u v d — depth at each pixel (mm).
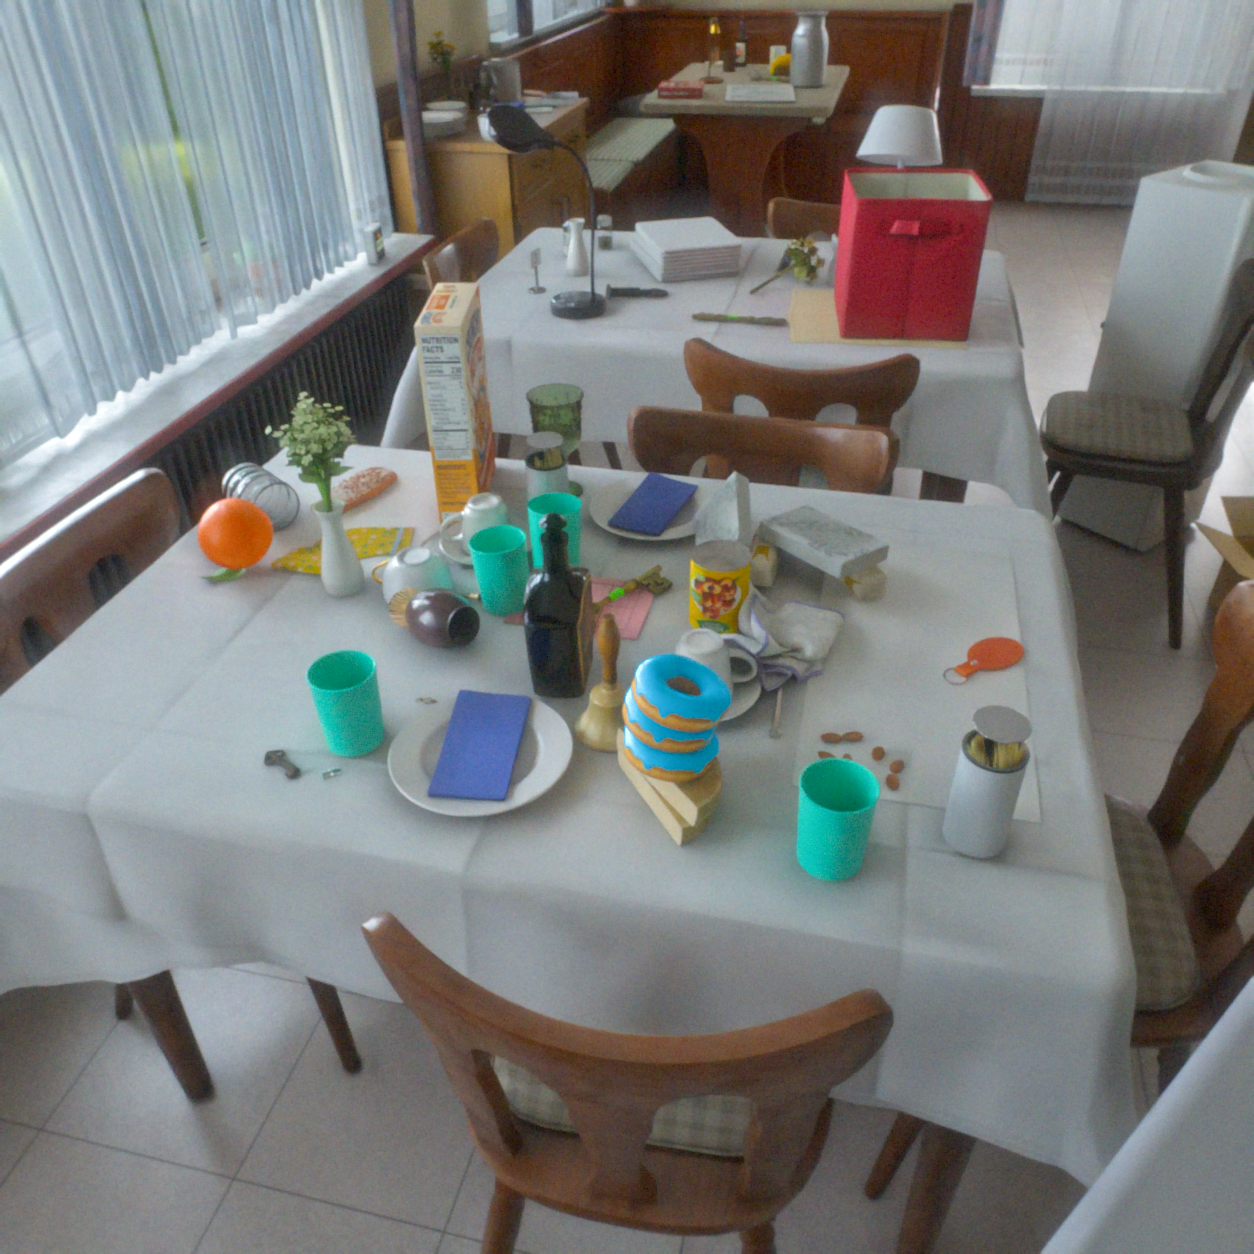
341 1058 1657
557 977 1059
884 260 2105
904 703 1226
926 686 1252
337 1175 1535
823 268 2619
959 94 5904
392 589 1390
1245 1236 267
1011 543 1521
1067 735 1178
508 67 3993
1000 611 1378
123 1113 1617
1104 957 935
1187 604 2709
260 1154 1562
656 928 1003
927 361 2104
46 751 1180
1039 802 1094
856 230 2075
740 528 1386
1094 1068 942
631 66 6166
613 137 5337
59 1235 1471
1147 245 2578
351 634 1358
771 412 2014
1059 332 4347
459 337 1418
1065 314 4526
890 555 1496
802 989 995
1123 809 1460
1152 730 2310
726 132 4793
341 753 1161
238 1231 1472
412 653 1322
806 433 1748
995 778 969
